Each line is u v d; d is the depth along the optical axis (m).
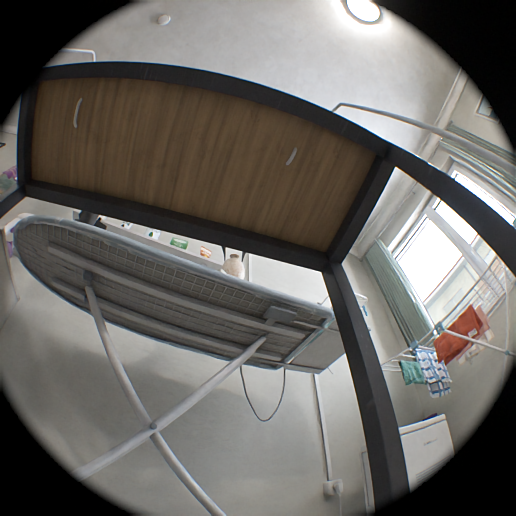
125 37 1.318
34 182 0.446
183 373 0.923
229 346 0.825
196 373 0.950
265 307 0.749
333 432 0.946
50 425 0.475
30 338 0.655
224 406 0.883
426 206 2.002
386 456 0.226
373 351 0.389
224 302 0.734
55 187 0.460
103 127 0.414
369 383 0.332
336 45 1.461
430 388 0.967
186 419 0.774
